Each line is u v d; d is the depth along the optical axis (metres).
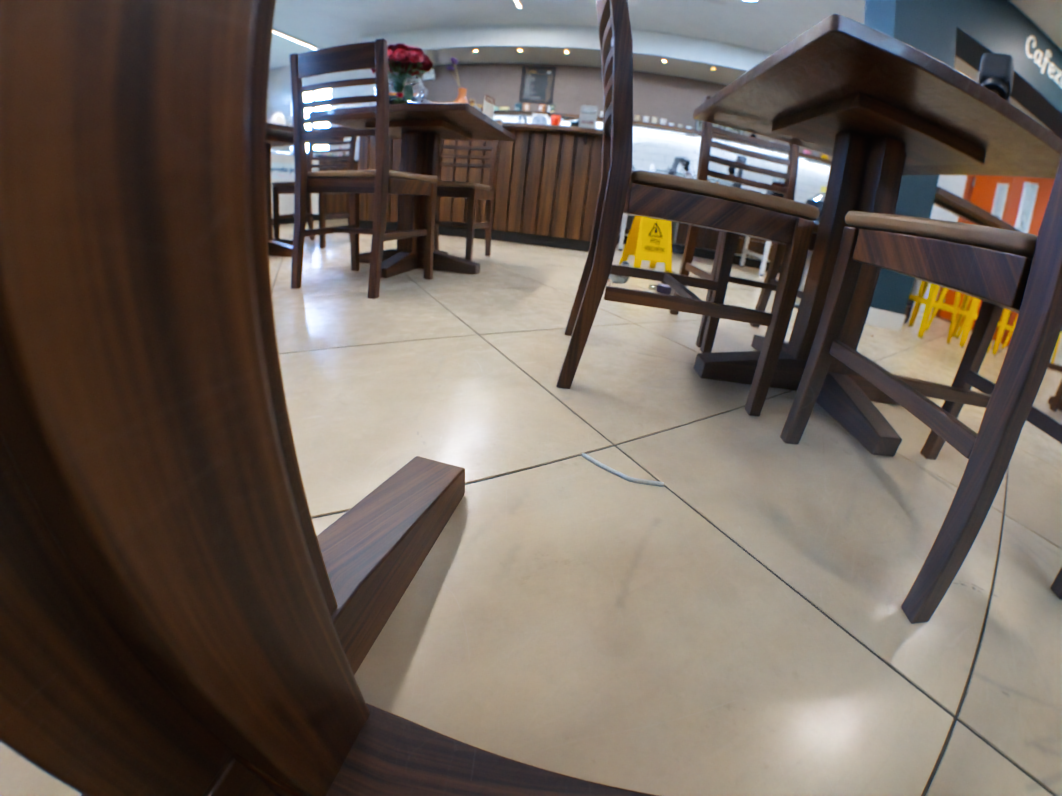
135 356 0.066
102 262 0.055
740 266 4.748
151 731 0.105
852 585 0.415
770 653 0.337
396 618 0.351
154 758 0.102
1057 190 0.215
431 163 1.835
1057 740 0.163
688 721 0.278
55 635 0.074
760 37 3.474
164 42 0.051
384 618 0.337
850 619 0.367
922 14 1.468
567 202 3.483
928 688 0.270
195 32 0.057
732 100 0.868
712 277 1.196
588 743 0.260
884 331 2.195
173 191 0.067
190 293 0.078
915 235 0.441
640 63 4.454
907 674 0.290
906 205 1.983
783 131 0.930
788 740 0.252
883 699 0.271
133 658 0.105
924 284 2.484
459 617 0.363
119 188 0.054
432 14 3.973
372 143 3.586
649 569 0.444
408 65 1.581
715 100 0.922
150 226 0.064
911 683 0.281
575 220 3.530
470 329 1.189
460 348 1.038
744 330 1.585
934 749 0.210
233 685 0.096
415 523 0.385
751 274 4.005
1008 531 0.485
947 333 2.842
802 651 0.336
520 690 0.301
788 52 0.546
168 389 0.076
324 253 2.350
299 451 0.567
